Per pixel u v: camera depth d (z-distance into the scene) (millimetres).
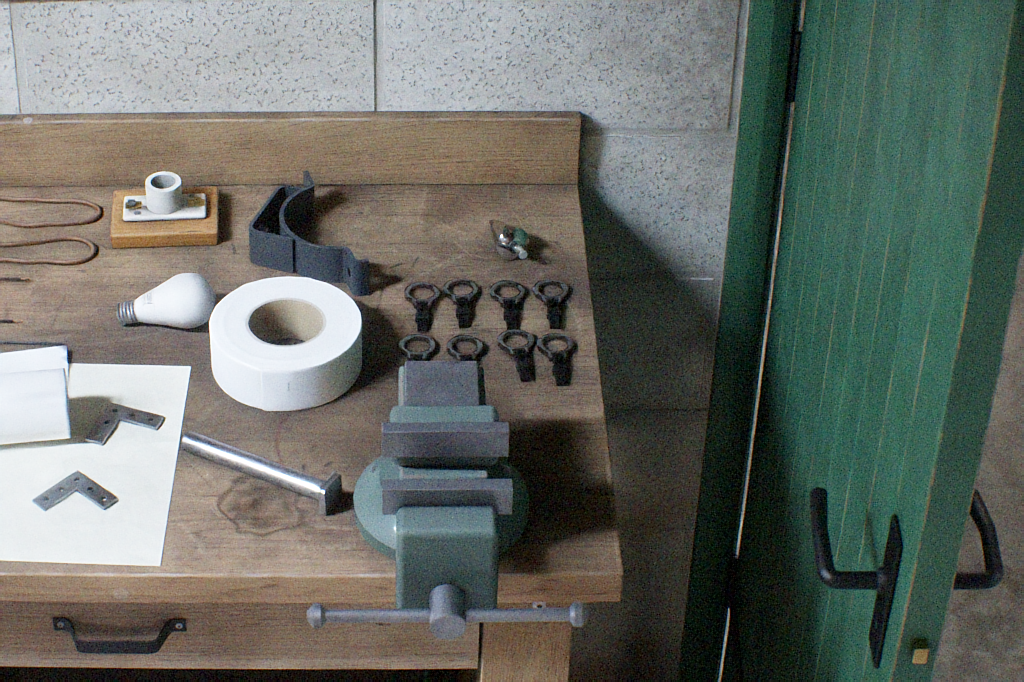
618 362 2862
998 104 1621
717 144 2669
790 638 2565
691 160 2683
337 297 2419
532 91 2624
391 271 2544
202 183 2671
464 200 2651
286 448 2312
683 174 2694
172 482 2270
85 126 2622
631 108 2639
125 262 2557
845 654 2203
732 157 2680
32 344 2442
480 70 2607
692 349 2851
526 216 2627
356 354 2376
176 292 2427
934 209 1841
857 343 2191
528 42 2585
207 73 2606
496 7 2558
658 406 2909
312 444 2317
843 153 2286
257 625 2267
